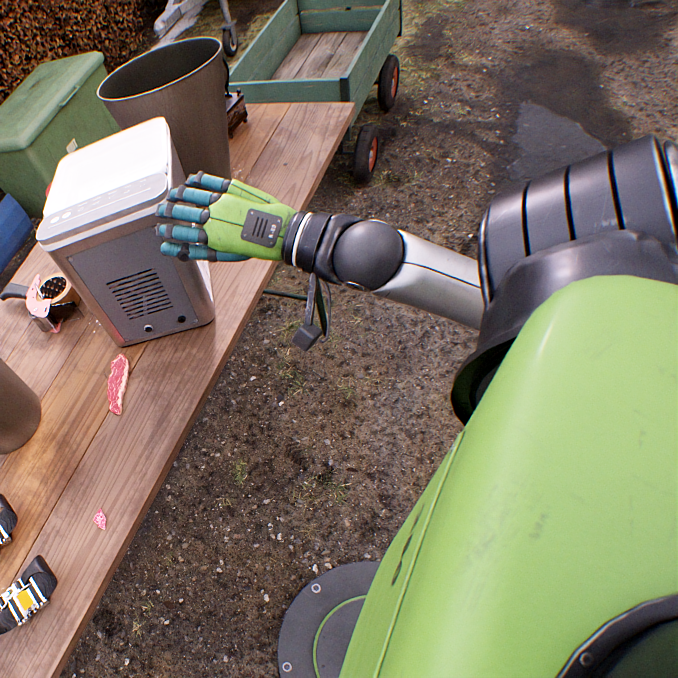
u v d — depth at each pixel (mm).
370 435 1416
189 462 1624
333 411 1494
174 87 751
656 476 83
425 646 97
